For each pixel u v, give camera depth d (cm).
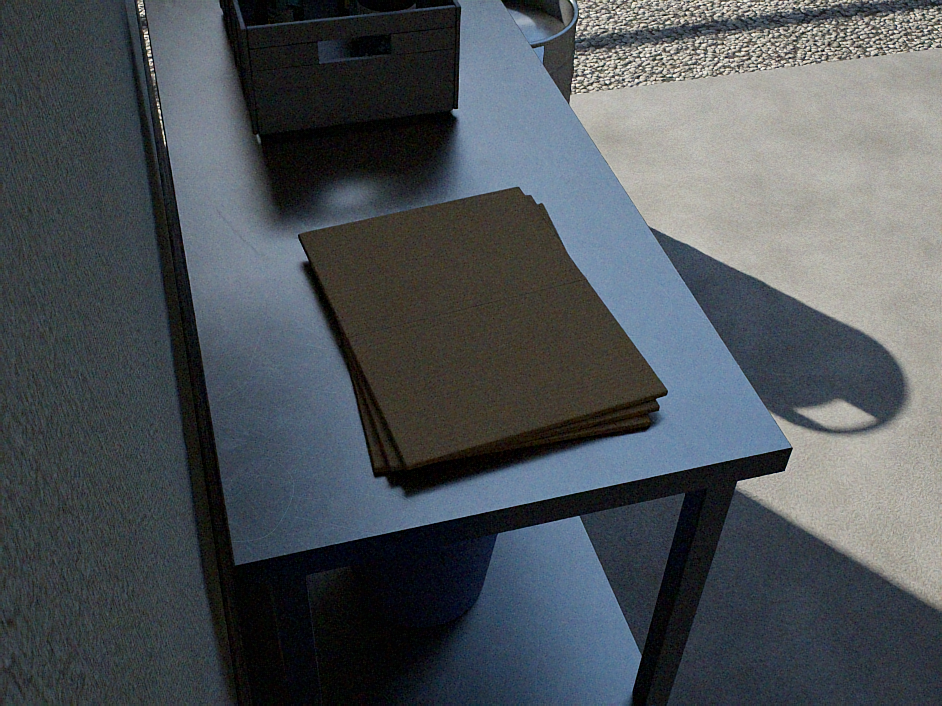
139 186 118.0
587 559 177.6
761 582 205.2
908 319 260.2
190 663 70.3
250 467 111.9
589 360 120.9
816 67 345.1
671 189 295.1
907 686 190.7
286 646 120.5
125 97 122.5
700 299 262.9
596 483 111.9
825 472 225.1
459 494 110.3
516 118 160.9
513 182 149.3
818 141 314.5
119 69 119.9
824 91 334.7
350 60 150.3
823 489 221.9
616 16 365.5
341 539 105.8
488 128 158.8
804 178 300.9
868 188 298.5
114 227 71.6
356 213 143.1
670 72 340.1
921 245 281.0
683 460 114.5
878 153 311.0
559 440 115.5
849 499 220.2
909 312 262.0
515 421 114.0
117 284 65.9
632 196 292.2
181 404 126.3
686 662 192.6
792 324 257.5
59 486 32.1
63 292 40.6
